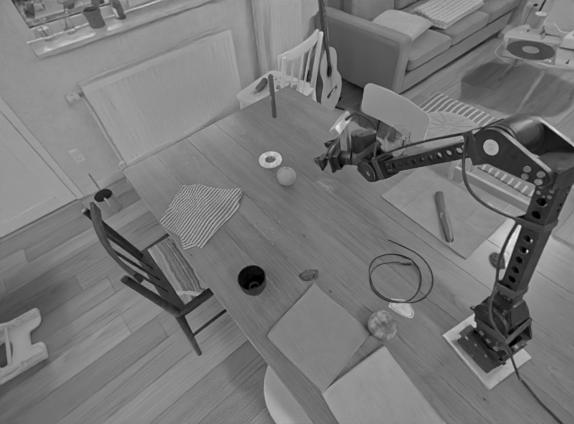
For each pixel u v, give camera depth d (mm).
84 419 1415
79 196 2241
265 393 1036
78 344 1621
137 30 1876
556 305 868
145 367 1533
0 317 1738
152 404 1434
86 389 1489
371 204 1122
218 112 2467
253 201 1163
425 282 931
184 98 2213
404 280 939
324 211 1115
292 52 1731
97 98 1852
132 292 1782
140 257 1380
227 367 1511
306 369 799
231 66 2302
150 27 1911
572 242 1809
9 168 1880
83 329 1667
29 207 2082
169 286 1294
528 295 889
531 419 717
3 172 1872
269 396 1030
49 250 1994
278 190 1189
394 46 2200
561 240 1821
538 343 812
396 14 2516
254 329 877
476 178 1275
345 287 937
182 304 1243
